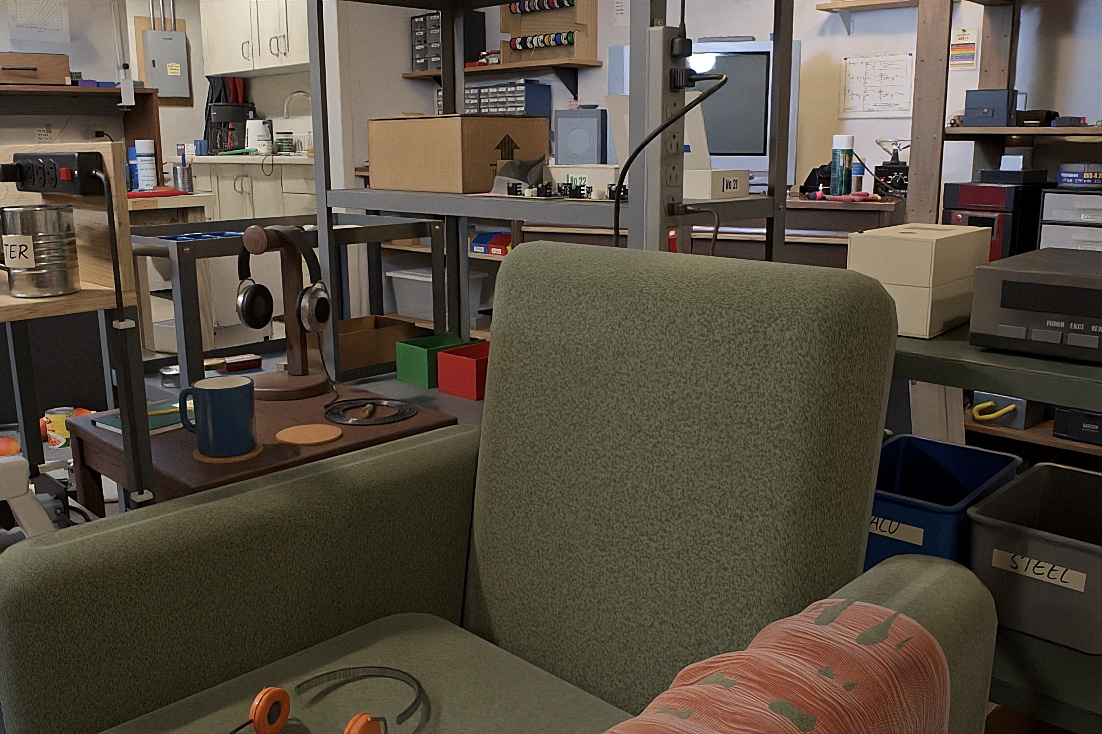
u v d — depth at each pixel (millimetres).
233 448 1293
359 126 4548
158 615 976
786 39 1457
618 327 1053
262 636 1070
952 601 830
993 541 1084
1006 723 1248
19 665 909
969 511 1103
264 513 1065
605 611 1067
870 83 3248
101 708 946
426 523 1219
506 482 1175
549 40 4105
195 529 1011
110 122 3730
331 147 4554
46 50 3520
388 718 948
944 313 1092
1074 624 1035
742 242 2917
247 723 886
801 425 904
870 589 843
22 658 907
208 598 1015
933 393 1969
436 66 4608
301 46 5209
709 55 3106
